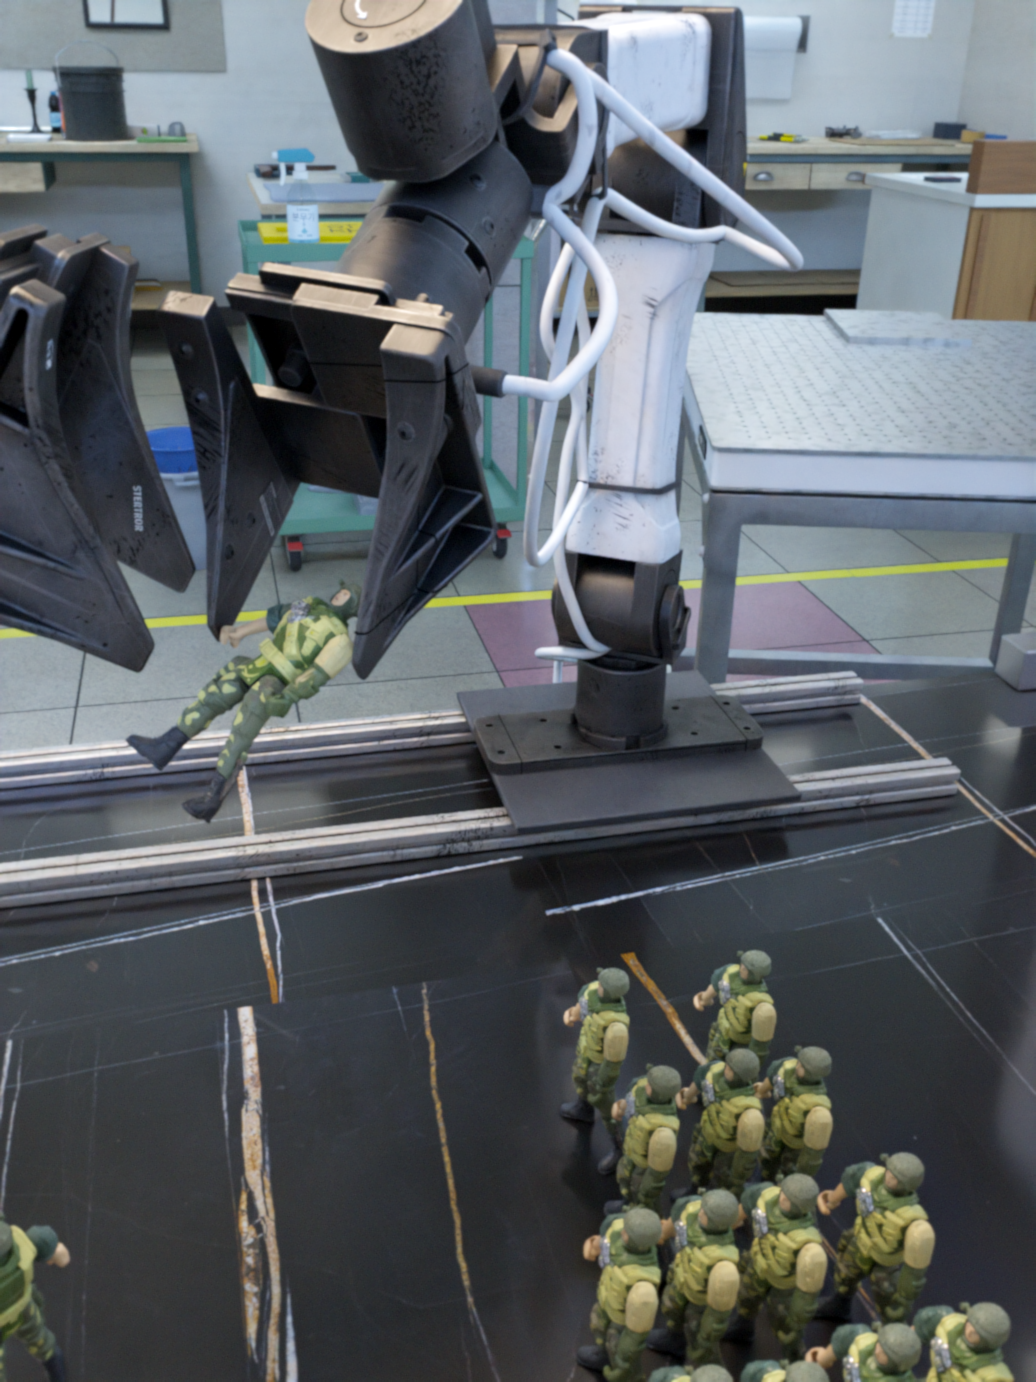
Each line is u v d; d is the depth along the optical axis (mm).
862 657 2657
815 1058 531
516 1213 581
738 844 855
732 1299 459
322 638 461
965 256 3452
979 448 1600
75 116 5120
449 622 3061
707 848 850
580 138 506
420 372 416
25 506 397
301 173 2965
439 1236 569
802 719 1016
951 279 3524
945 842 861
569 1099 645
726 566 1659
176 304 440
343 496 3507
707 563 1658
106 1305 535
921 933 772
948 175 3713
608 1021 574
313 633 460
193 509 3242
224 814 876
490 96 467
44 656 2852
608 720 886
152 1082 650
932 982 731
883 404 1791
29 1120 626
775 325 2292
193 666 2821
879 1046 683
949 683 1079
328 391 465
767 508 1622
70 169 5749
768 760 903
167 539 486
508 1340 524
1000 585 3341
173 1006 701
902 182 3707
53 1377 499
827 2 6167
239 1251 560
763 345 2134
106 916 772
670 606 830
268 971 729
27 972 724
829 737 990
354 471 504
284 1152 611
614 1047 569
